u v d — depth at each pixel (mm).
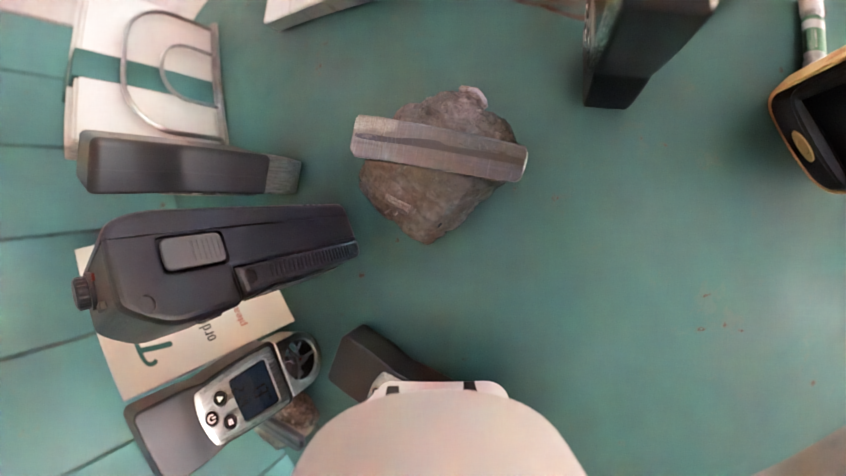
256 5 217
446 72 164
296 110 205
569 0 134
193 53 220
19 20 231
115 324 76
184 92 208
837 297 93
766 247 111
